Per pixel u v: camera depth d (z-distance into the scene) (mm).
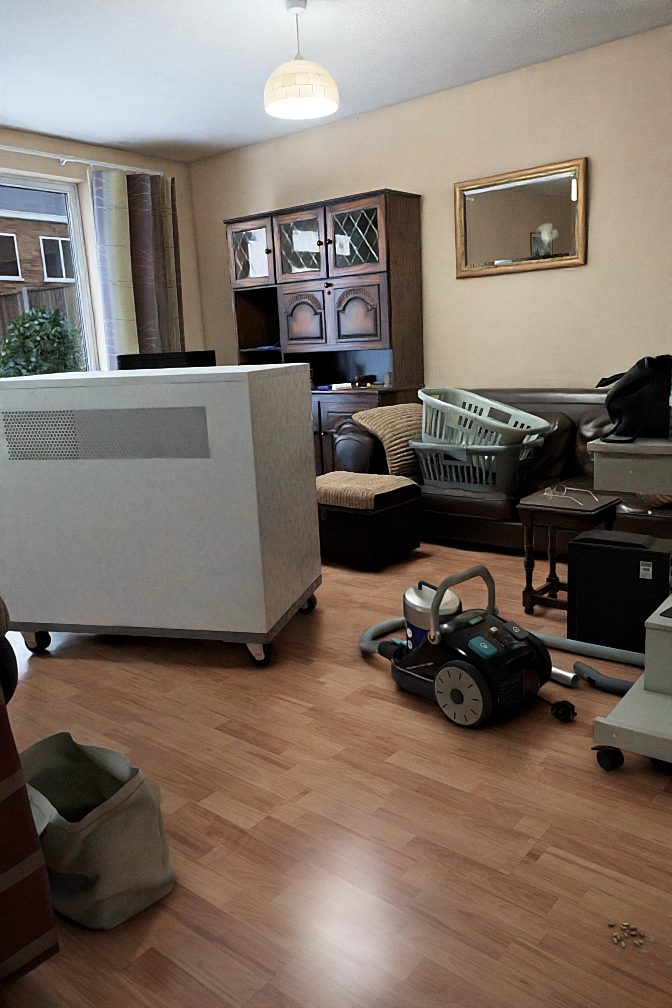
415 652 2148
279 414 2495
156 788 1582
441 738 1985
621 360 3963
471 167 4273
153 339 5311
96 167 5094
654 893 1420
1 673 1174
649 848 1539
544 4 3245
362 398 4470
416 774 1829
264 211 5274
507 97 4075
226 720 2137
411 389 4607
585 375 4095
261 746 1991
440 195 4423
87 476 2429
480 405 4023
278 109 3276
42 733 2122
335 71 3894
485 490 3688
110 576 2489
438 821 1651
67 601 2550
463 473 3863
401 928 1362
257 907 1430
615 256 3884
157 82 3935
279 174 5130
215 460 2310
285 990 1248
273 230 4792
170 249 5306
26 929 1186
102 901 1399
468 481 3908
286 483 2566
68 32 3289
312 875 1506
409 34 3475
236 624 2414
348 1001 1222
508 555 3572
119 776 1510
